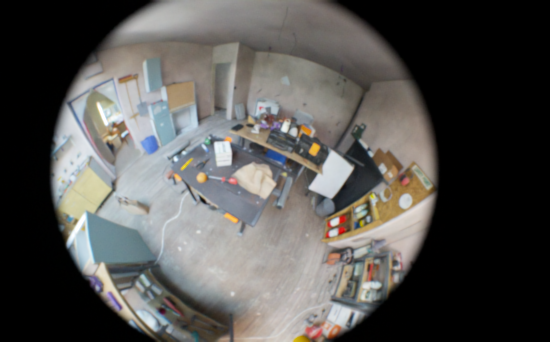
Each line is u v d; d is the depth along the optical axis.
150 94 1.194
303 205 1.460
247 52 1.655
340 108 1.827
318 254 0.892
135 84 0.734
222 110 3.910
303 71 1.729
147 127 1.584
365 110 0.860
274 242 1.067
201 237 1.012
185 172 0.703
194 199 1.205
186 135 2.386
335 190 1.283
